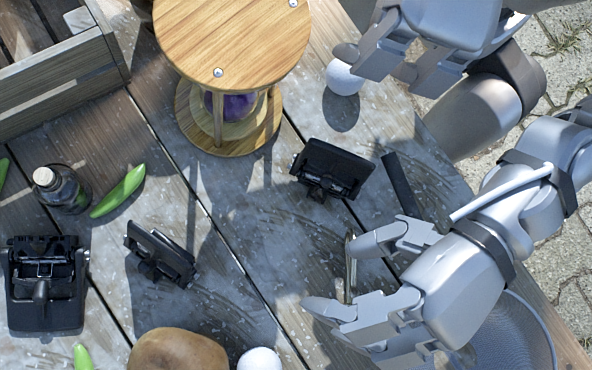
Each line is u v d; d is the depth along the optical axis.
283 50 0.399
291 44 0.401
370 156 0.605
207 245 0.562
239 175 0.580
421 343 0.423
